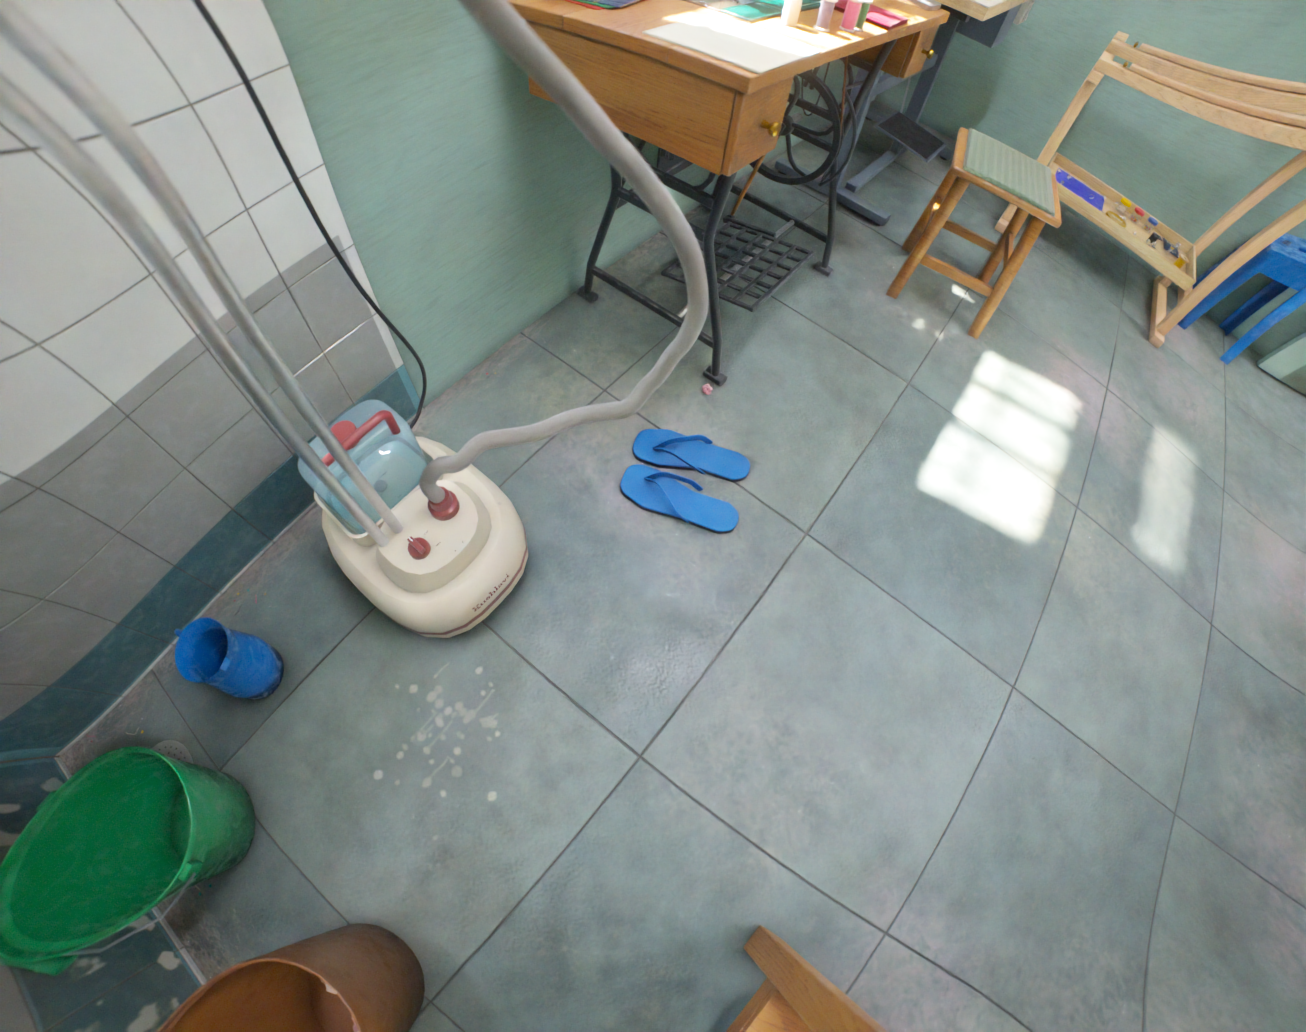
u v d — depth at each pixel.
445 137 0.798
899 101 2.183
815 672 1.024
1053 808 0.925
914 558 1.155
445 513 0.826
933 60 1.704
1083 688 1.049
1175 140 1.558
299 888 0.749
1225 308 1.792
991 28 1.234
